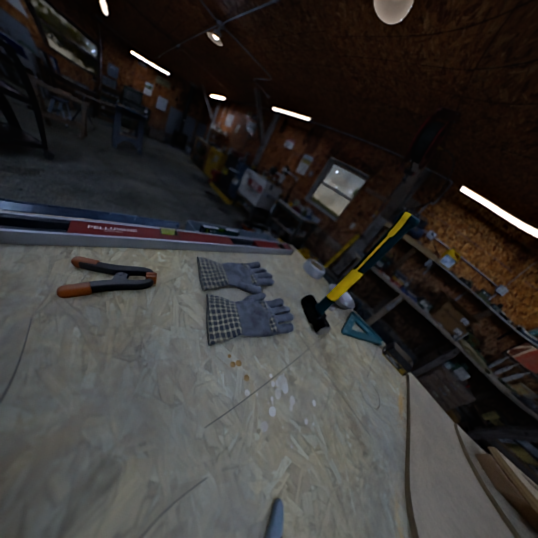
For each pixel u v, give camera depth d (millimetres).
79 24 3176
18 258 202
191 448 171
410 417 369
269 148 3985
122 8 2171
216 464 169
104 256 306
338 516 167
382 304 2552
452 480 266
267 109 3830
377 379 448
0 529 94
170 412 190
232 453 187
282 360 347
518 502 281
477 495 270
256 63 2081
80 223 296
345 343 510
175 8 1565
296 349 391
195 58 2849
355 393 369
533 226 1101
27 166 1378
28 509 98
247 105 4430
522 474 307
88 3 2783
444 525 204
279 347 370
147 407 181
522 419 1435
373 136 2240
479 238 1717
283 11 1042
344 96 1780
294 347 393
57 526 98
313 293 663
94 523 102
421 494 220
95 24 3267
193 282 387
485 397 1617
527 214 1248
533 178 962
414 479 236
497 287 1589
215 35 1518
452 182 1808
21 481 102
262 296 448
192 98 5853
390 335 2434
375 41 908
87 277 256
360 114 1935
